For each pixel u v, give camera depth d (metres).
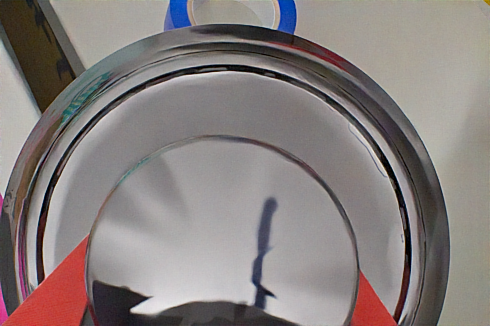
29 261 0.160
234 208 0.124
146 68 0.161
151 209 0.124
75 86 0.166
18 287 0.164
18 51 0.882
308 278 0.124
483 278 0.508
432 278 0.165
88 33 0.519
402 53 0.541
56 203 0.161
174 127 0.161
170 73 0.161
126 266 0.124
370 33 0.542
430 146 0.526
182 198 0.124
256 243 0.124
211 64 0.161
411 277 0.161
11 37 0.888
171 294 0.124
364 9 0.547
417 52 0.543
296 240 0.124
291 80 0.161
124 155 0.161
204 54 0.161
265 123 0.161
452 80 0.540
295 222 0.124
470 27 0.552
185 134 0.160
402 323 0.161
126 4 0.528
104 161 0.161
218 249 0.124
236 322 0.124
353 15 0.544
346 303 0.124
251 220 0.124
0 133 0.388
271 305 0.124
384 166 0.161
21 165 0.166
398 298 0.161
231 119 0.161
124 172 0.160
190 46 0.164
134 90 0.161
